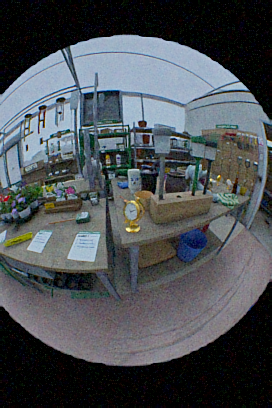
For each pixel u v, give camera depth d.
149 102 1.928
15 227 0.376
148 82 1.282
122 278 0.861
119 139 2.320
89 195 2.551
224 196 0.510
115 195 0.625
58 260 0.264
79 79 0.897
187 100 1.719
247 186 0.988
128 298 0.654
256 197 0.779
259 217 1.051
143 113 2.061
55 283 0.487
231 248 0.849
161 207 0.333
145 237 0.310
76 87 1.041
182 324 0.292
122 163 2.329
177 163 2.775
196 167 0.317
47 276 0.274
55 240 0.349
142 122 1.802
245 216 1.088
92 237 0.379
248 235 0.858
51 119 1.619
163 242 0.955
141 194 0.509
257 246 0.533
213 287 0.519
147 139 2.067
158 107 2.024
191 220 0.360
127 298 0.654
